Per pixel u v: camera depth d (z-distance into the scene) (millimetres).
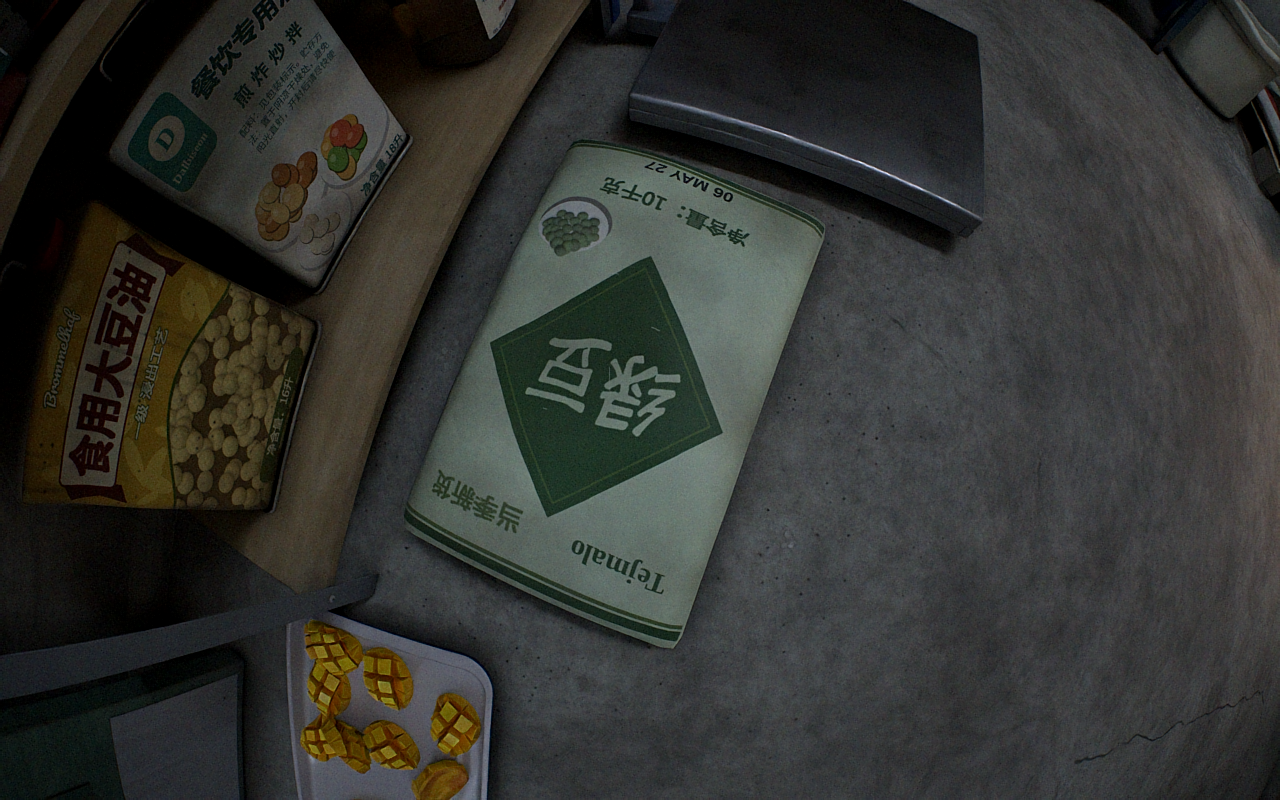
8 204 73
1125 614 542
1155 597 541
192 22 196
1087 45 730
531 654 566
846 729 541
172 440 312
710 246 523
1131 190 659
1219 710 474
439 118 549
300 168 399
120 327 234
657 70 597
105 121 186
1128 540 561
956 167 571
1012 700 534
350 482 482
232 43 241
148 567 529
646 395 485
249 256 484
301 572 467
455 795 532
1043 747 515
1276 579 509
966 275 630
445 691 558
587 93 683
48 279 165
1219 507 556
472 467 494
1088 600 551
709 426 487
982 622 556
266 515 477
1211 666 500
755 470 596
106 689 283
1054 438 591
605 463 484
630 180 531
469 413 506
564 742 547
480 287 637
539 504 491
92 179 298
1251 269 636
